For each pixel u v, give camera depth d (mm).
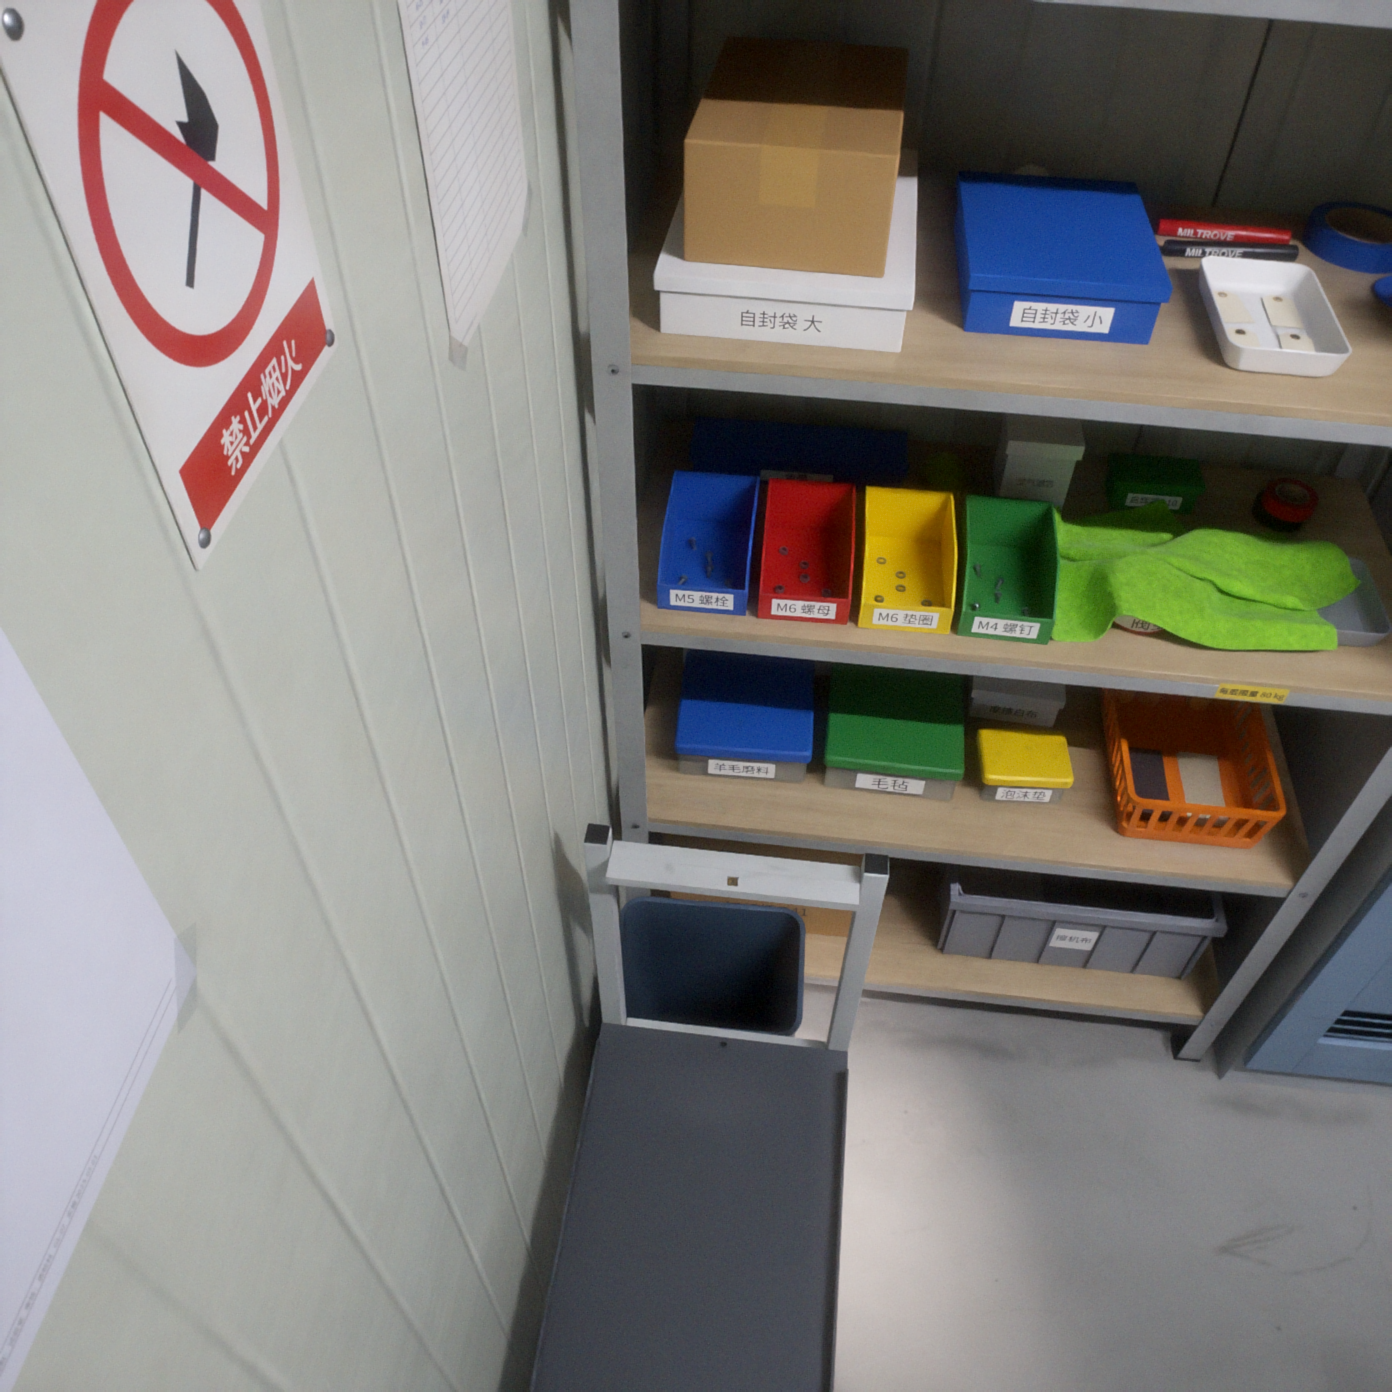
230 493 460
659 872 1163
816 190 987
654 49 1221
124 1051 421
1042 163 1292
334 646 587
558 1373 1172
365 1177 711
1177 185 1290
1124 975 1820
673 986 1805
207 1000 487
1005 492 1441
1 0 302
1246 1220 1700
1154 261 1064
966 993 1810
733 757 1578
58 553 358
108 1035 409
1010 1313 1617
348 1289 697
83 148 345
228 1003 505
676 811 1585
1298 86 1197
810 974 1826
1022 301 1062
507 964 1058
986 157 1296
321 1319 654
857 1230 1694
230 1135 518
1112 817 1580
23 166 323
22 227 325
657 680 1748
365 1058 692
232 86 426
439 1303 921
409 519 680
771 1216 1279
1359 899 1464
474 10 694
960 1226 1698
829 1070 1395
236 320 450
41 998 367
